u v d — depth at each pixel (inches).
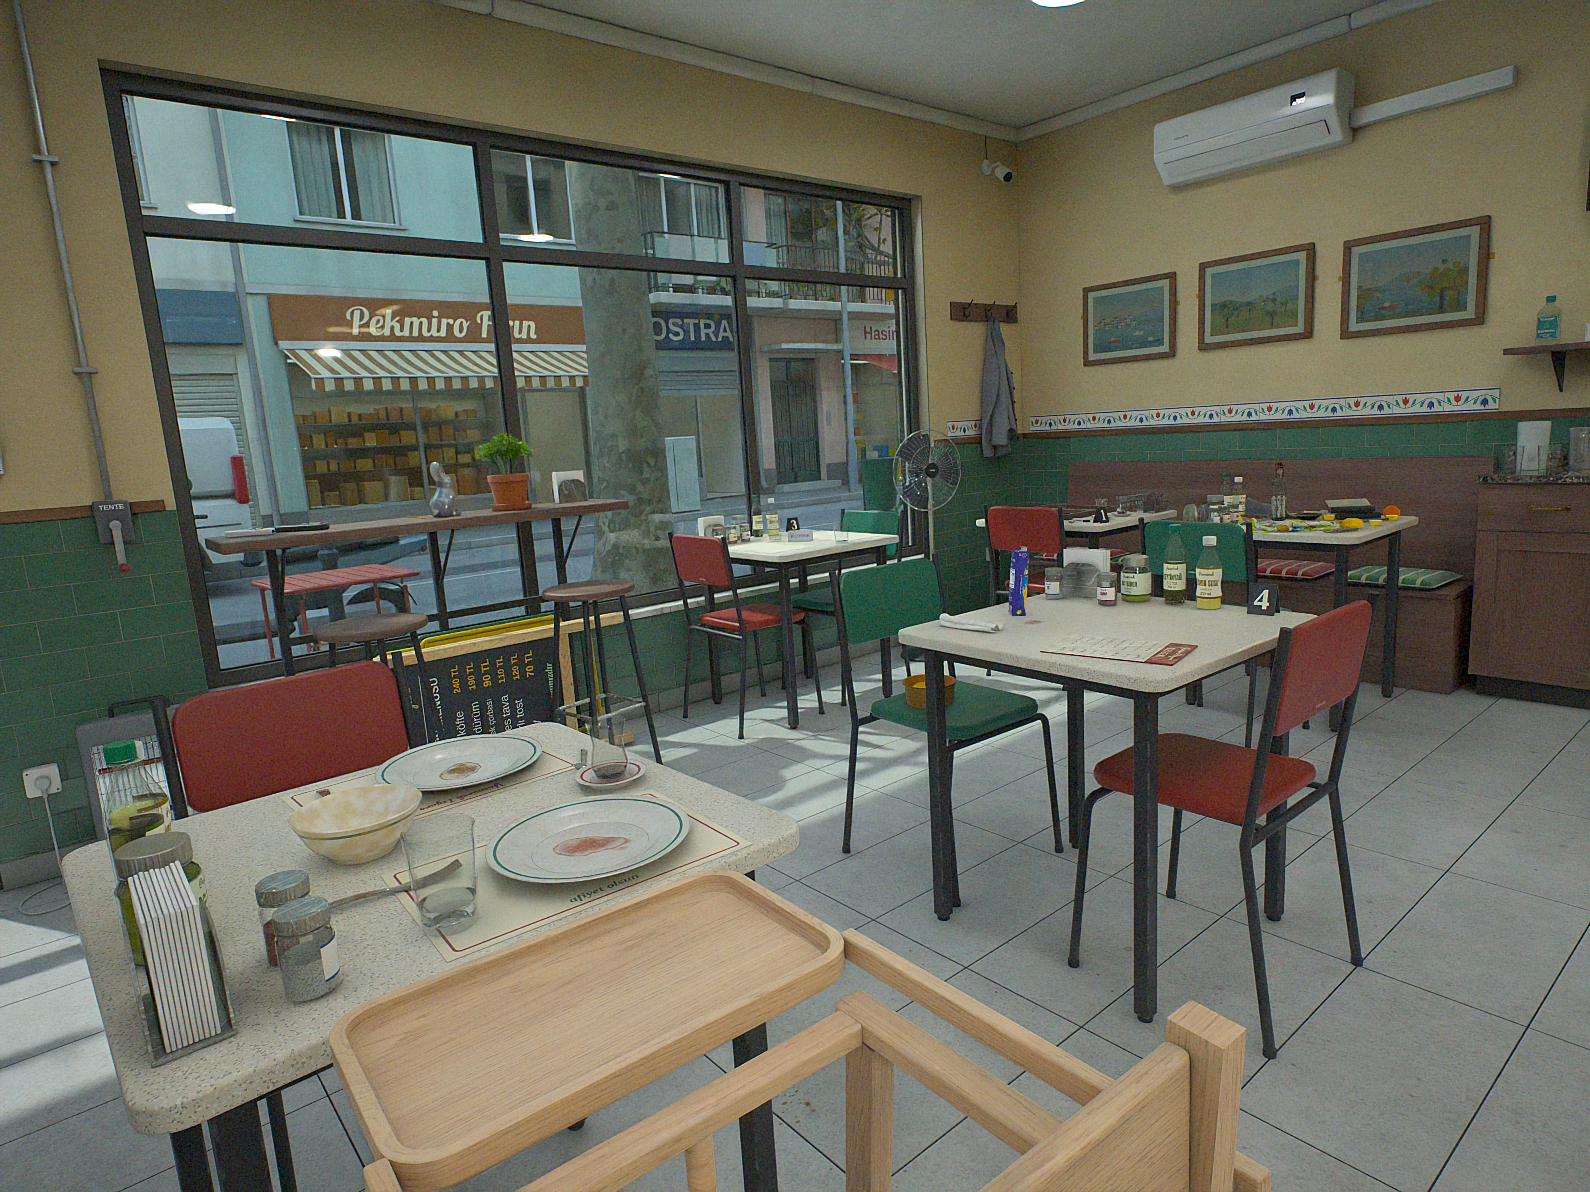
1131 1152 19.47
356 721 71.85
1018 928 89.37
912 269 203.12
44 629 110.73
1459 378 158.49
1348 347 170.71
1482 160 151.51
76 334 109.06
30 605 109.70
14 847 110.79
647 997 31.55
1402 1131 61.94
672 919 36.58
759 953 33.81
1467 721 137.96
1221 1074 20.32
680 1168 62.49
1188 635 78.83
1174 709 151.58
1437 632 150.29
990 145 211.18
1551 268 147.00
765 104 170.50
